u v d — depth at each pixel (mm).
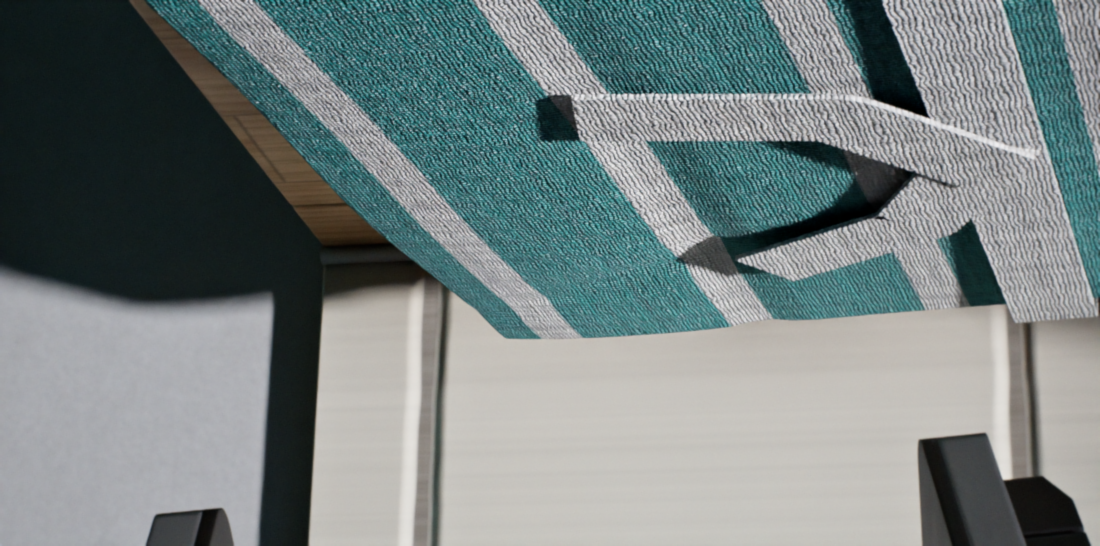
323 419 614
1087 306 510
